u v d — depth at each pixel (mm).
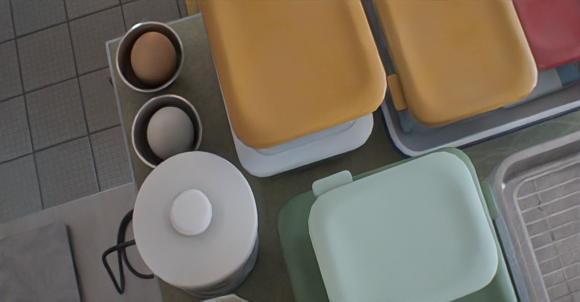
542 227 611
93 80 1722
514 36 575
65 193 1648
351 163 644
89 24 1761
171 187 519
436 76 566
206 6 510
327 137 569
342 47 505
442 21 578
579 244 608
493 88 563
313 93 496
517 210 598
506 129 615
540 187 621
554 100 663
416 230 477
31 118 1694
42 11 1769
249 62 501
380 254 473
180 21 677
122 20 1765
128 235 1074
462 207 481
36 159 1668
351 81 499
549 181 622
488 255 473
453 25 578
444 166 488
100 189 1653
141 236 511
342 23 510
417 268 471
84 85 1719
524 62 569
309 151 565
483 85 564
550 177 623
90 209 1083
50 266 1037
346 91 497
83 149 1677
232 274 513
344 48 505
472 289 466
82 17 1768
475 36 576
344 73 500
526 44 574
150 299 1050
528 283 567
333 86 497
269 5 513
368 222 478
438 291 466
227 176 523
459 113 557
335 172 641
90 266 1060
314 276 526
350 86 498
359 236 475
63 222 1077
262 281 615
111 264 1062
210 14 509
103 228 1076
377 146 648
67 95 1711
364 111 493
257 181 638
